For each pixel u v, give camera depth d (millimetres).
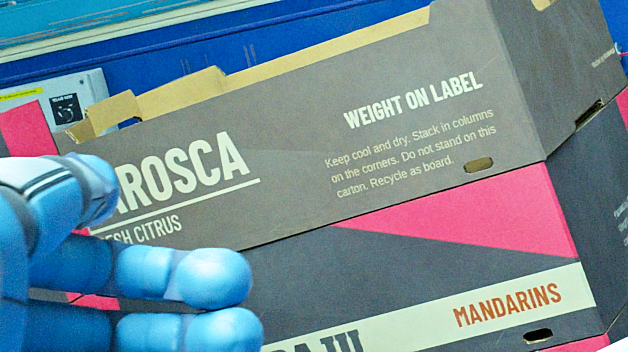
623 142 1577
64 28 4331
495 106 1378
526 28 1426
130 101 1710
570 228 1390
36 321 381
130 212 1521
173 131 1486
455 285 1427
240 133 1464
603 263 1436
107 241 399
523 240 1396
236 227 1487
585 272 1391
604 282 1425
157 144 1495
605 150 1524
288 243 1476
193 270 386
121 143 1507
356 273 1459
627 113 1613
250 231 1483
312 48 1753
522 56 1397
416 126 1406
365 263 1453
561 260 1388
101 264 394
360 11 3297
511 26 1394
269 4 3927
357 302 1465
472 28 1369
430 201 1417
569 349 1404
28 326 379
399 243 1437
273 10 3928
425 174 1413
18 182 336
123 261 397
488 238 1406
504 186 1390
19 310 306
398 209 1430
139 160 1505
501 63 1368
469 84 1381
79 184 366
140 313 401
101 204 397
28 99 3394
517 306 1412
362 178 1434
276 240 1481
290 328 1495
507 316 1417
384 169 1425
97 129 1644
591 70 1554
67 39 4162
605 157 1519
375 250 1447
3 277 301
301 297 1484
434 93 1394
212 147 1476
